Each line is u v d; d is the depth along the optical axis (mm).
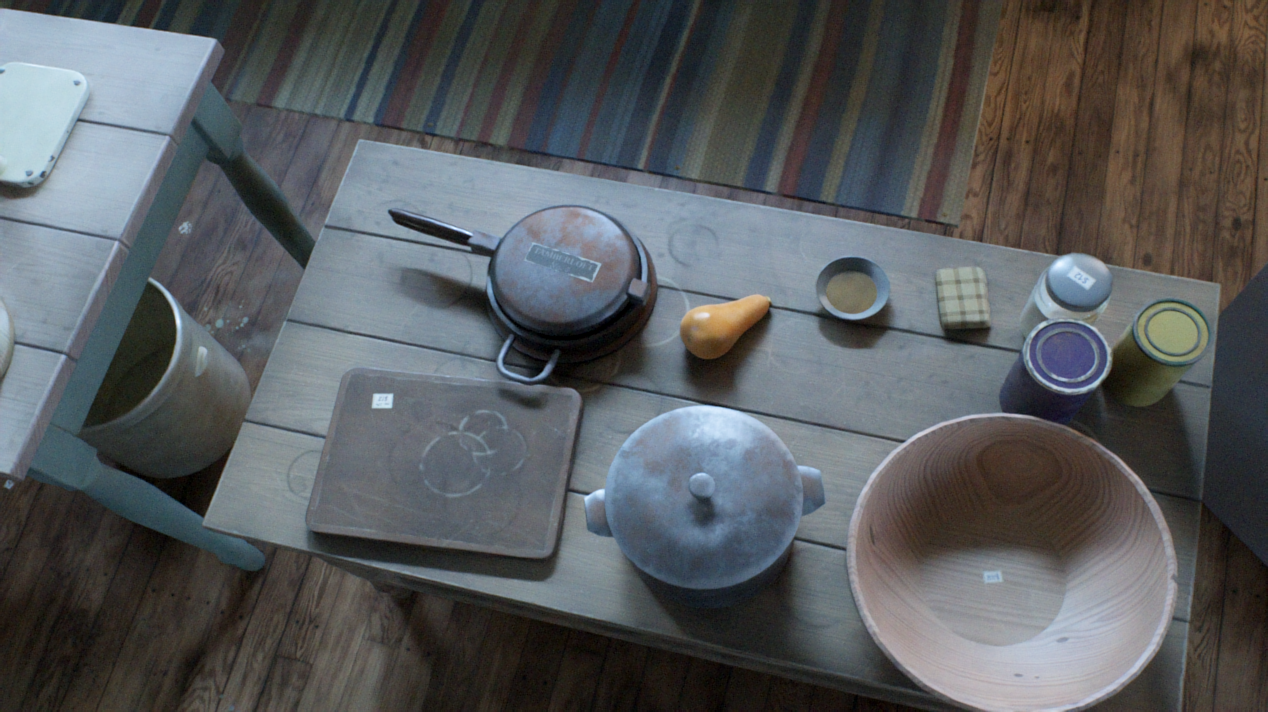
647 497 1187
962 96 2252
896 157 2212
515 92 2347
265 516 1397
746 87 2303
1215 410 1694
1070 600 1260
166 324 2102
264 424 1446
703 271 1470
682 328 1392
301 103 2385
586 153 2276
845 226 1477
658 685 1882
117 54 1487
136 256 1489
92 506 2088
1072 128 2209
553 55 2374
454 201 1542
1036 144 2202
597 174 2261
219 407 2013
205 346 1964
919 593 1278
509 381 1436
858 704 1843
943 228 2151
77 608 2017
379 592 1981
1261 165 2144
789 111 2273
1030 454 1279
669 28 2375
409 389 1424
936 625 1261
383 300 1495
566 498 1367
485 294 1485
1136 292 1408
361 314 1490
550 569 1341
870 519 1254
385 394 1423
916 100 2257
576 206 1444
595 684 1891
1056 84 2249
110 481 1523
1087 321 1307
